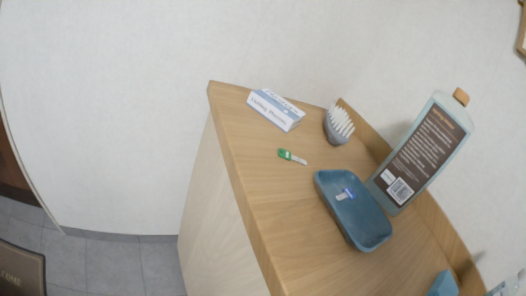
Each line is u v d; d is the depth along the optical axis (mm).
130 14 257
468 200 249
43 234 442
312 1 363
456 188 281
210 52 374
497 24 156
